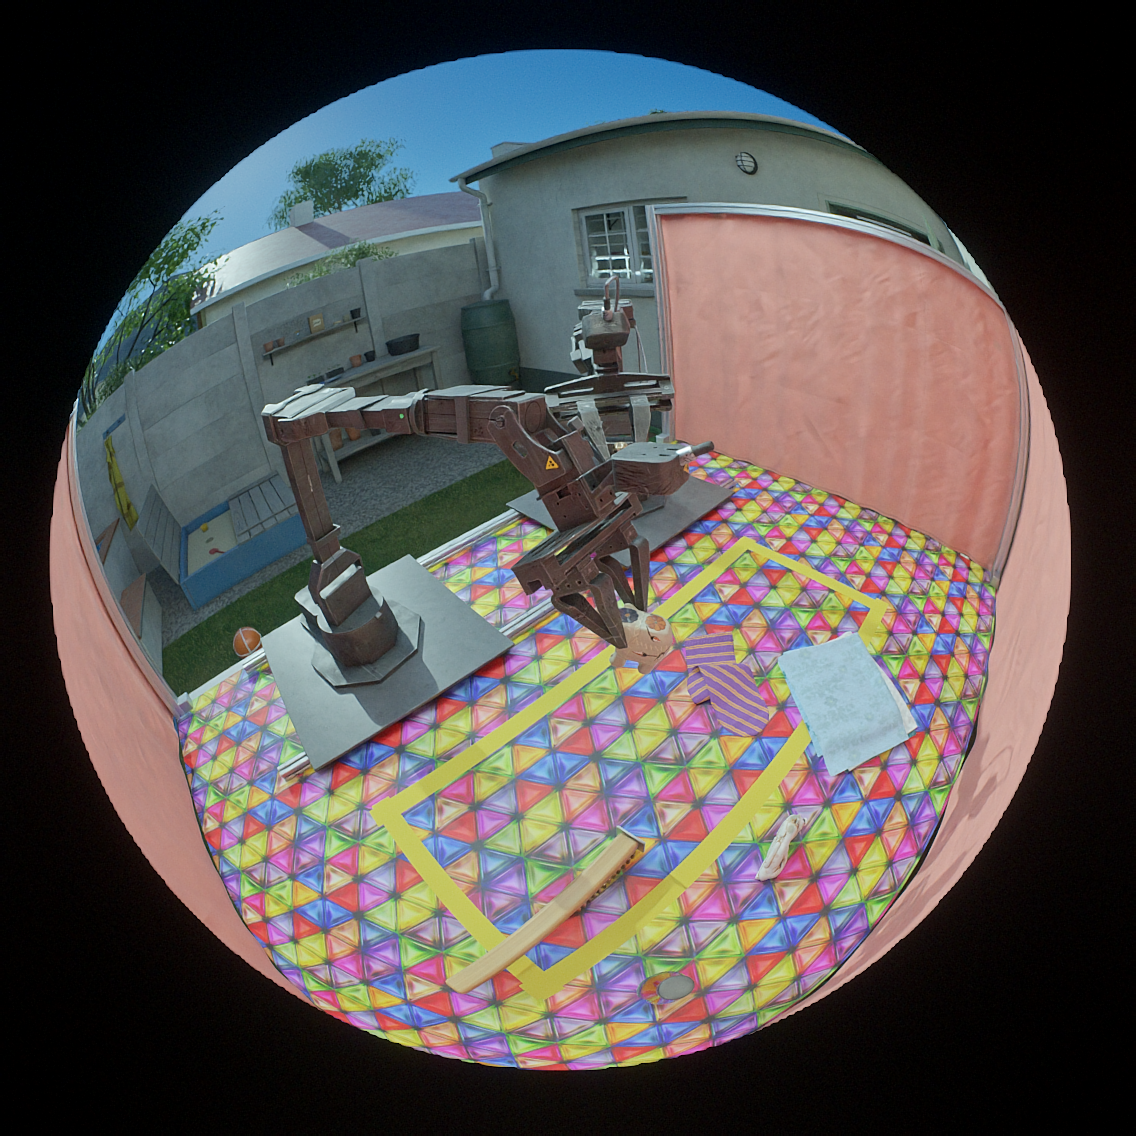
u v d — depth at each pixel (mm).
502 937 399
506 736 647
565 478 381
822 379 951
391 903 432
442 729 665
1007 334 401
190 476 3218
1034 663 265
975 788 307
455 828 529
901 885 318
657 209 984
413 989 319
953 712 514
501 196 3701
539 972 355
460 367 4792
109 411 2183
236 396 3288
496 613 866
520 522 1114
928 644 643
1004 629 510
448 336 4537
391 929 399
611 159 2668
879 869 363
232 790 553
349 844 502
